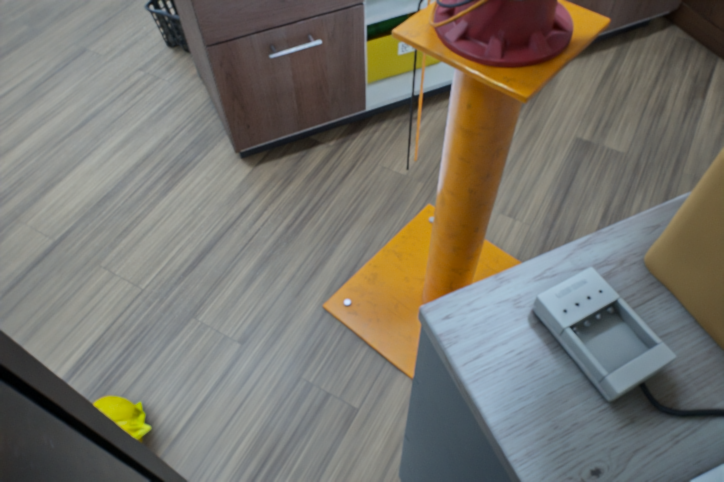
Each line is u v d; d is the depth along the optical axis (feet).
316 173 6.029
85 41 7.537
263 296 5.144
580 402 1.692
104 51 7.396
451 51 2.658
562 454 1.605
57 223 5.703
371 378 4.658
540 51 2.572
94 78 7.068
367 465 4.252
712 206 1.619
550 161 6.056
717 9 6.851
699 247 1.729
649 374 1.640
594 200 5.724
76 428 2.360
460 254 4.101
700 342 1.798
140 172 6.095
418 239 5.434
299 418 4.475
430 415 2.345
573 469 1.581
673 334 1.817
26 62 7.294
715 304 1.751
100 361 4.801
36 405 1.980
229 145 6.310
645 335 1.733
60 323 5.026
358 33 5.256
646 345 1.752
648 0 6.682
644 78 6.832
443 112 6.553
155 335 4.935
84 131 6.498
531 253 5.358
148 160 6.200
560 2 2.878
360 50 5.418
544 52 2.577
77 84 7.005
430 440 2.519
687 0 7.180
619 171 5.949
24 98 6.869
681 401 1.687
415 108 6.604
